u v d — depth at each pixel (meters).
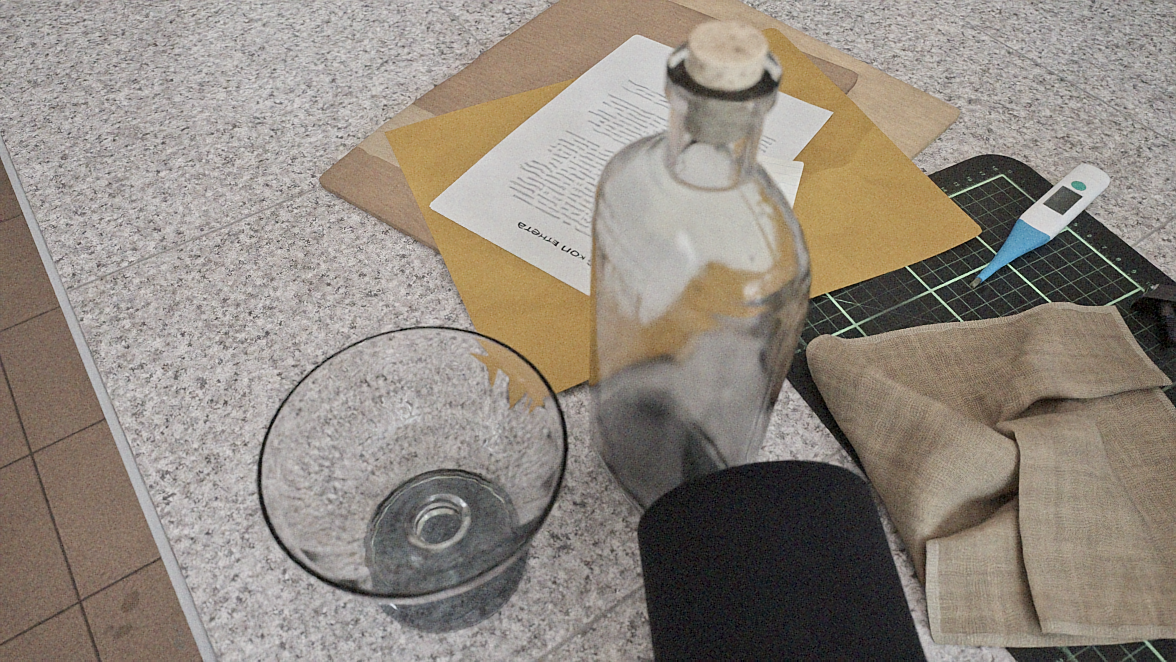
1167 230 0.472
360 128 0.524
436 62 0.567
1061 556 0.340
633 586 0.345
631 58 0.554
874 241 0.460
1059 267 0.451
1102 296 0.439
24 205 0.481
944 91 0.549
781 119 0.517
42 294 1.590
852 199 0.476
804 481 0.278
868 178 0.488
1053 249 0.460
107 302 0.437
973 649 0.330
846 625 0.249
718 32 0.209
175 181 0.494
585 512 0.365
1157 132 0.524
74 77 0.555
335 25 0.594
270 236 0.466
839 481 0.284
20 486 1.343
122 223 0.472
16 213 1.723
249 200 0.484
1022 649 0.328
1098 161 0.507
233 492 0.370
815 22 0.598
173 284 0.445
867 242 0.459
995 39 0.586
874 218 0.470
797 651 0.244
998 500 0.365
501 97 0.529
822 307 0.434
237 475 0.375
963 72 0.562
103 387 0.404
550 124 0.510
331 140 0.517
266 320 0.430
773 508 0.272
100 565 1.263
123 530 1.298
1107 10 0.609
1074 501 0.346
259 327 0.427
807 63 0.554
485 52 0.563
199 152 0.510
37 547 1.280
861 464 0.378
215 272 0.450
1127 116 0.534
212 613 0.337
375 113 0.533
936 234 0.464
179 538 0.357
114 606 1.225
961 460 0.342
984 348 0.415
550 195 0.473
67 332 1.534
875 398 0.366
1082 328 0.420
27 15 0.600
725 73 0.203
